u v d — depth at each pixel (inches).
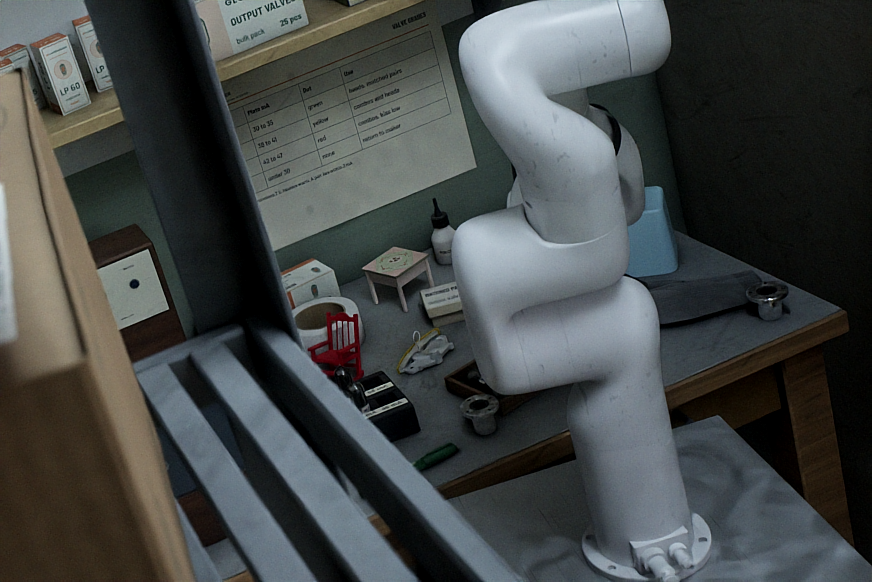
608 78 45.46
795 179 76.92
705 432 59.75
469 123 85.05
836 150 72.48
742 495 55.32
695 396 65.31
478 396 66.81
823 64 70.79
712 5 78.08
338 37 81.48
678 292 70.45
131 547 10.05
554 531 57.16
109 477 9.84
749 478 56.11
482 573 15.44
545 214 46.71
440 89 83.85
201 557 17.49
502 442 65.17
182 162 22.47
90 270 17.56
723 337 66.96
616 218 46.70
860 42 67.48
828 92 71.27
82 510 9.93
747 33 75.96
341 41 81.59
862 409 79.29
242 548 17.38
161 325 74.93
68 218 16.78
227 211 22.89
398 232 86.18
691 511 54.90
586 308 49.61
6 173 14.28
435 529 16.44
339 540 16.86
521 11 45.82
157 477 15.58
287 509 24.81
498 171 86.44
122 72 21.82
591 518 54.28
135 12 21.59
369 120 83.44
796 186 77.08
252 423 20.07
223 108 20.97
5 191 13.74
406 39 82.44
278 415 20.03
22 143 15.16
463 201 86.52
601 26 44.45
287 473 18.58
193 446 20.04
